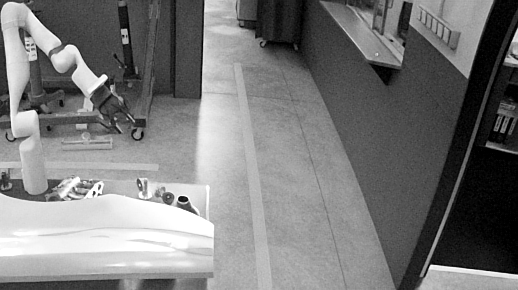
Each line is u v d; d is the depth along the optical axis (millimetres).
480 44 1546
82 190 1850
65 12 3860
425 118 2172
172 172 3435
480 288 2609
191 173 3423
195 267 1530
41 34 1581
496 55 1559
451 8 1742
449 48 1810
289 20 4910
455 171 1995
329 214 3095
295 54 5174
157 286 1564
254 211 3117
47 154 3664
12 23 1588
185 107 4141
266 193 3252
